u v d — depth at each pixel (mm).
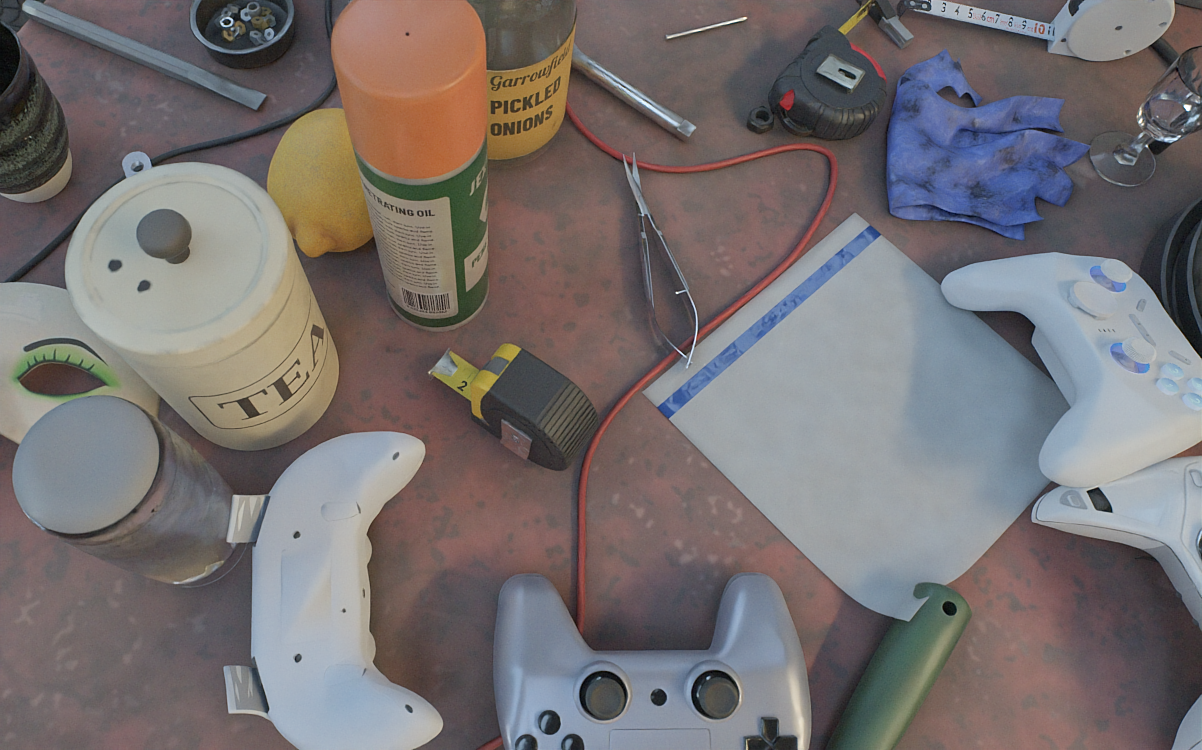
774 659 395
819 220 533
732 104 569
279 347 393
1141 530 421
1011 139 542
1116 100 575
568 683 389
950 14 588
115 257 365
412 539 463
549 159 551
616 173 548
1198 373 442
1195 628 453
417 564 458
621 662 394
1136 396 426
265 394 415
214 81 557
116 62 573
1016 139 542
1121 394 428
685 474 478
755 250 530
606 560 460
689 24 593
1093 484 435
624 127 561
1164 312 468
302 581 409
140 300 358
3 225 528
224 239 369
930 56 586
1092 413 429
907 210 537
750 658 395
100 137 552
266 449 479
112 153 547
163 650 440
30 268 515
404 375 496
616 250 528
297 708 388
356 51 325
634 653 399
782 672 392
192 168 381
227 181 378
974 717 435
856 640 448
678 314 513
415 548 461
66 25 570
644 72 577
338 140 468
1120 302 467
